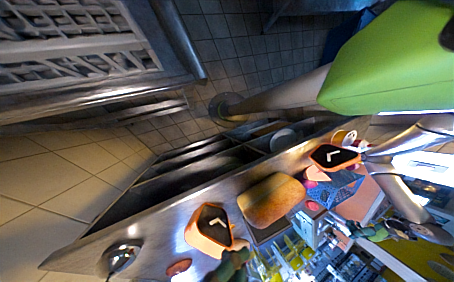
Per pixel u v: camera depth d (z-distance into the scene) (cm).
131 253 25.0
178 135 109.2
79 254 23.4
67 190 38.3
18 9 14.6
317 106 109.9
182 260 38.3
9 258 24.0
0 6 14.1
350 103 23.0
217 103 107.9
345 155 36.2
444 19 11.3
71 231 33.7
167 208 27.8
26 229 27.6
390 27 14.9
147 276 34.6
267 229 38.2
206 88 103.0
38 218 30.0
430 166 47.0
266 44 109.0
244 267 13.5
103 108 80.7
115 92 20.5
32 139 38.1
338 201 54.3
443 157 43.4
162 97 92.5
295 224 194.5
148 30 20.4
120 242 25.8
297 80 34.7
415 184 515.1
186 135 112.2
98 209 42.8
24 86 16.7
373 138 66.6
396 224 34.1
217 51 95.3
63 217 33.9
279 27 107.7
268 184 34.3
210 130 120.3
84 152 50.7
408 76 13.9
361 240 141.8
